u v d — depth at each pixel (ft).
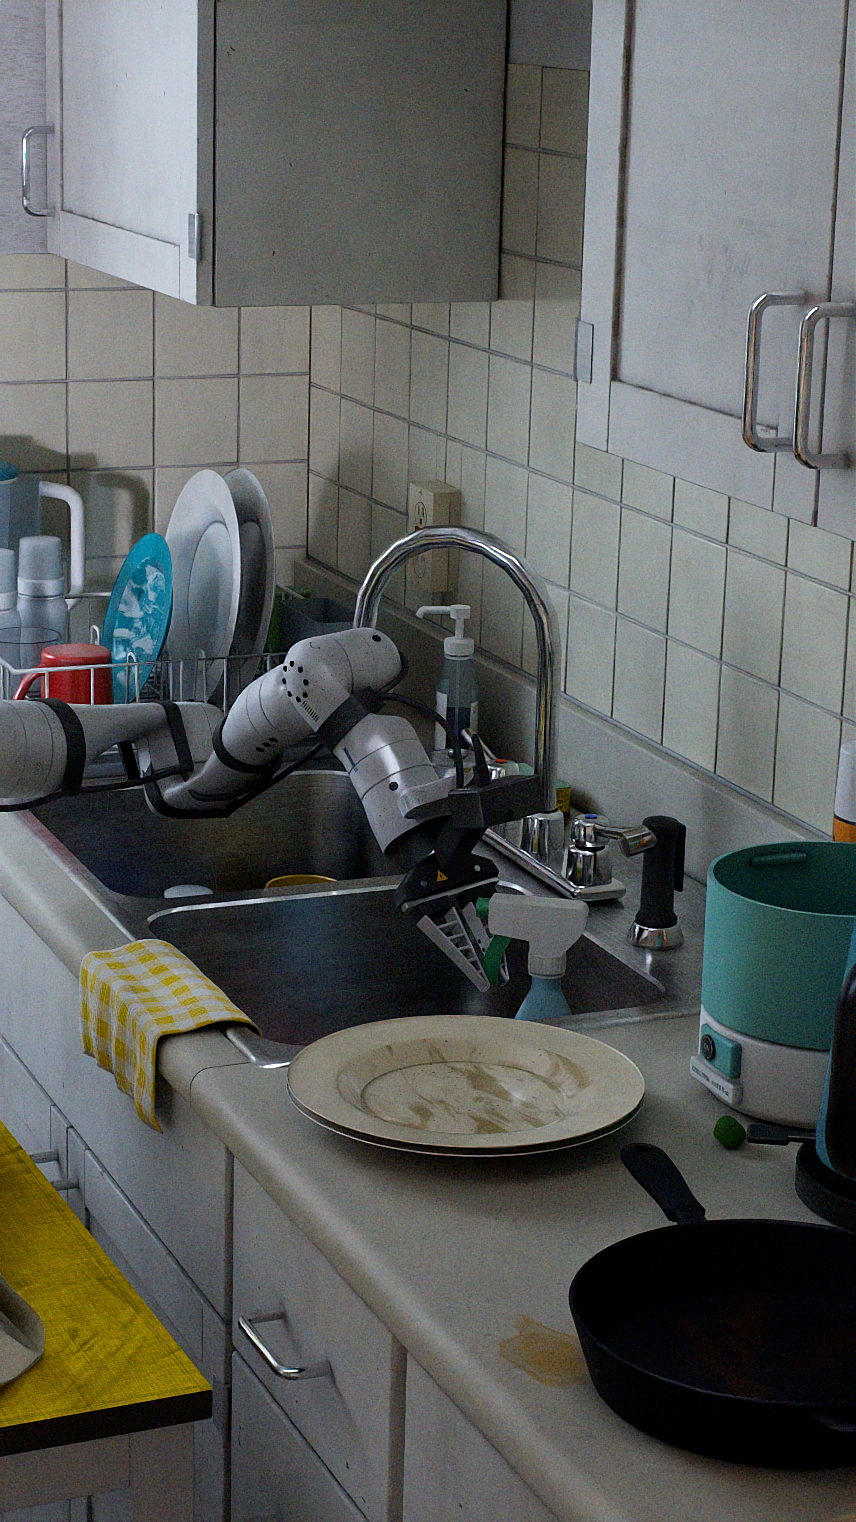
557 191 9.938
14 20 11.418
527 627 10.441
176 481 12.136
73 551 11.642
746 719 9.010
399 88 10.085
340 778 10.381
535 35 10.026
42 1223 7.751
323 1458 7.014
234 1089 7.467
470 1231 6.669
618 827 8.804
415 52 10.074
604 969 8.618
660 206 6.884
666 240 6.870
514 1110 7.255
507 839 9.424
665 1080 7.602
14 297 11.682
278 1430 7.309
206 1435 7.873
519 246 10.252
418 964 9.206
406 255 10.248
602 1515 5.492
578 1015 8.032
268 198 10.003
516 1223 6.717
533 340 10.207
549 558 10.226
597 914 8.889
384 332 11.457
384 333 11.457
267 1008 9.036
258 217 10.007
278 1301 7.230
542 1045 7.571
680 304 6.831
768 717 8.882
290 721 8.799
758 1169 7.054
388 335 11.421
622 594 9.725
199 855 10.281
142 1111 7.932
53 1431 6.735
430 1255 6.540
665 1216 6.775
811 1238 6.341
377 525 11.683
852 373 6.123
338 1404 6.886
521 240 10.233
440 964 9.236
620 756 9.674
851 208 6.075
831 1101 6.496
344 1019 9.145
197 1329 7.873
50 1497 6.813
